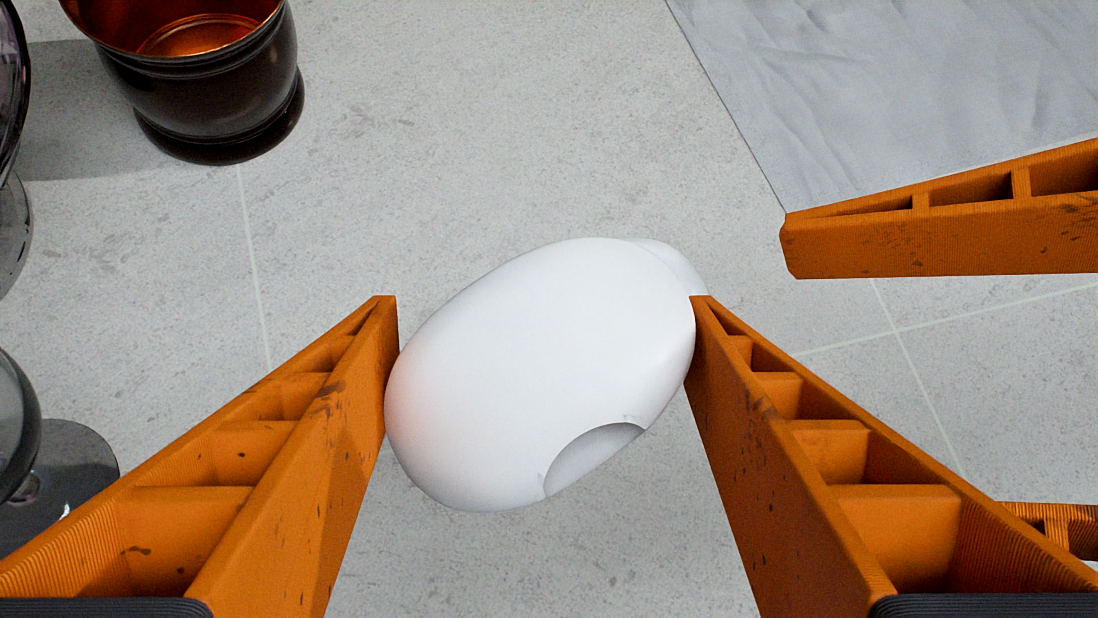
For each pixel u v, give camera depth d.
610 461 0.401
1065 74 0.545
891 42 0.537
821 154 0.493
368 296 0.422
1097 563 0.409
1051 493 0.422
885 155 0.499
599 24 0.515
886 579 0.065
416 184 0.452
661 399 0.121
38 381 0.385
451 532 0.379
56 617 0.061
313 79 0.473
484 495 0.122
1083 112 0.532
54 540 0.070
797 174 0.485
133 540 0.078
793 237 0.149
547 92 0.489
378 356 0.127
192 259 0.419
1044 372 0.451
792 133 0.497
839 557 0.070
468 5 0.509
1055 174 0.137
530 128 0.477
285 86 0.423
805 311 0.449
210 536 0.078
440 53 0.491
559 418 0.119
